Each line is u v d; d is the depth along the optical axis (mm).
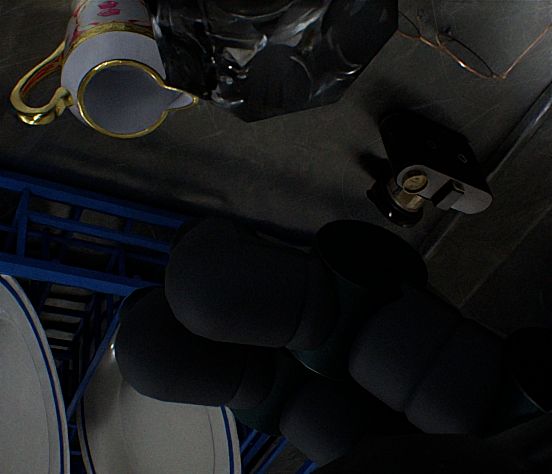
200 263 79
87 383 585
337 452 93
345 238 87
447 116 569
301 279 81
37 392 504
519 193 645
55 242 579
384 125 549
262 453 842
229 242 80
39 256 585
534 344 80
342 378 88
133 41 393
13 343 527
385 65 526
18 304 479
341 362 87
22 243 478
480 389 77
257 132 544
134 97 462
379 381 82
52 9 452
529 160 619
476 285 722
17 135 507
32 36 461
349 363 85
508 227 673
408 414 83
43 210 555
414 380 80
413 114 561
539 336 82
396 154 526
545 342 81
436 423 80
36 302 512
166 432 584
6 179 513
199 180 564
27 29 457
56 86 487
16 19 452
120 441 634
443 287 714
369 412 93
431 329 79
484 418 77
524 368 76
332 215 618
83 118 410
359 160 582
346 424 93
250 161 561
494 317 695
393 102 550
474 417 77
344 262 83
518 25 526
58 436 452
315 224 621
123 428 632
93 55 390
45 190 524
